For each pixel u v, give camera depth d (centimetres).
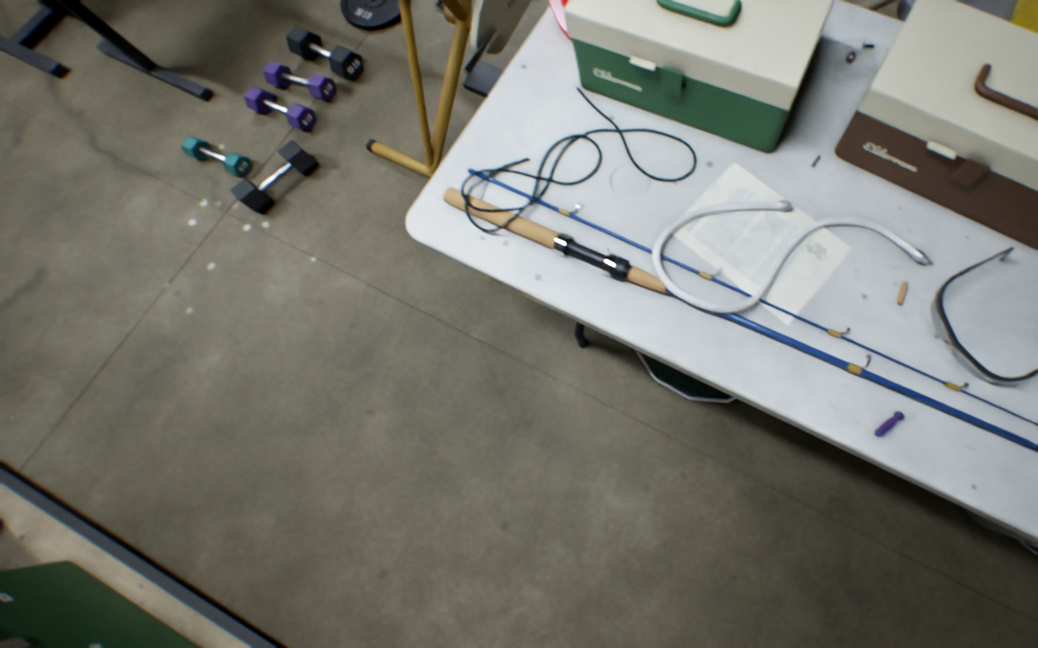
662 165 87.9
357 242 166.3
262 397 152.1
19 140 180.4
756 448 145.2
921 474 72.6
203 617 126.4
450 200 84.2
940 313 75.1
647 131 89.6
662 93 84.8
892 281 81.0
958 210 83.2
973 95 71.2
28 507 134.8
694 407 148.8
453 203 84.2
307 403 151.4
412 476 144.8
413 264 163.7
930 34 74.4
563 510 141.4
